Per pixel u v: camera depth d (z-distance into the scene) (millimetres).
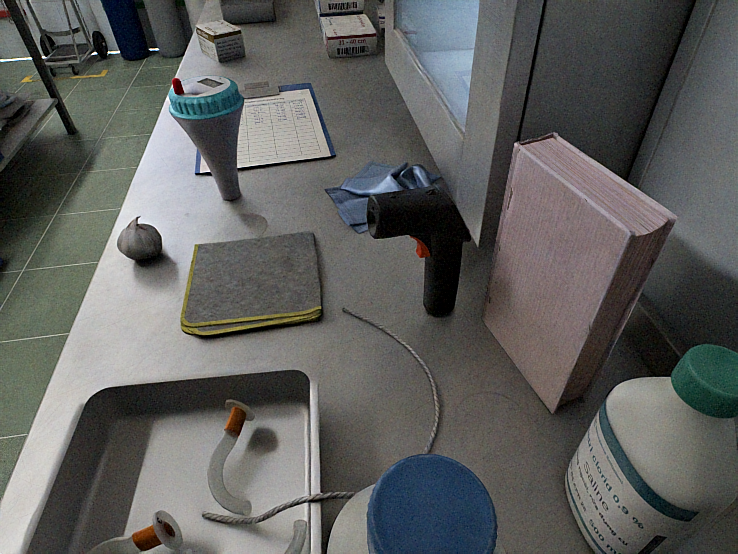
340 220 661
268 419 435
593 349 386
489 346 493
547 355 416
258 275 569
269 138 841
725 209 377
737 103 355
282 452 412
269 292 547
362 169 759
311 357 488
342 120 895
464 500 159
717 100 372
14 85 3526
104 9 3644
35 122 2520
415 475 166
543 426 425
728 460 256
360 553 186
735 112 358
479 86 461
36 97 3348
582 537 358
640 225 307
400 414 437
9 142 2356
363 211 668
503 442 415
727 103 363
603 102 430
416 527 153
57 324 1754
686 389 248
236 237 638
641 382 295
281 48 1211
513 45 384
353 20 1205
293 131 858
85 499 382
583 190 336
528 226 393
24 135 2409
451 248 461
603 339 382
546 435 419
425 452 405
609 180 343
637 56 406
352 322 522
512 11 372
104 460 409
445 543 149
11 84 3543
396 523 154
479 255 600
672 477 262
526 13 369
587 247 333
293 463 404
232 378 421
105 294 563
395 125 874
